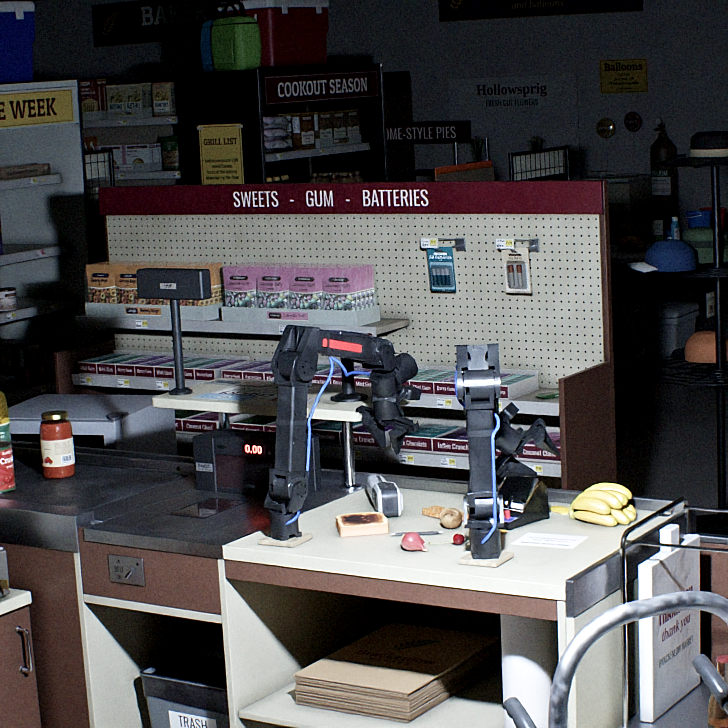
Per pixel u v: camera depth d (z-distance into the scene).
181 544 3.996
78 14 18.799
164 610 4.062
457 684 4.047
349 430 4.393
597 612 3.588
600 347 5.515
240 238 6.176
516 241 5.609
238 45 9.400
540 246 5.567
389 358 4.074
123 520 4.203
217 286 6.132
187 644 4.537
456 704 3.981
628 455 8.585
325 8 10.101
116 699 4.310
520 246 5.605
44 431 4.673
